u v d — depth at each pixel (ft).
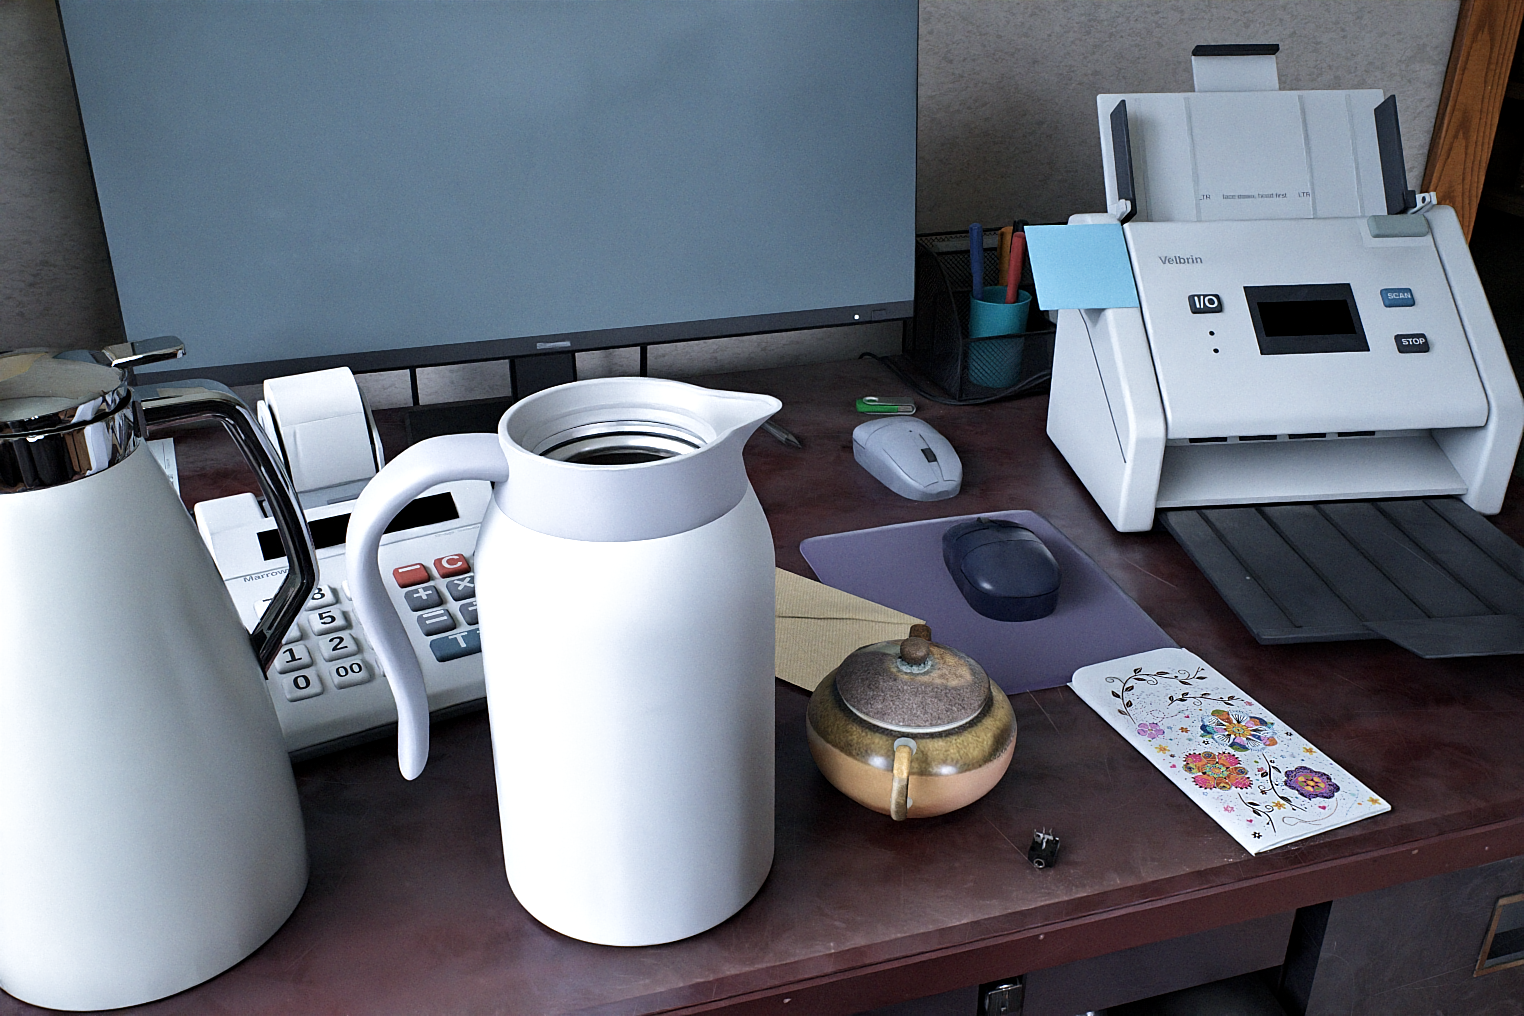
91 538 1.756
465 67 3.208
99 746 1.801
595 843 1.964
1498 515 3.383
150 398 1.858
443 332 3.403
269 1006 1.961
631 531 1.783
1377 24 4.850
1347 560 3.049
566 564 1.795
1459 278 3.373
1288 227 3.399
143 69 3.018
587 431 2.043
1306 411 3.179
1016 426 3.899
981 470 3.627
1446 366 3.254
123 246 3.128
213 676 1.911
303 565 2.088
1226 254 3.353
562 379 3.806
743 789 2.021
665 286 3.527
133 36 2.991
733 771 1.986
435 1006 1.961
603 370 4.566
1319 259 3.364
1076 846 2.272
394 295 3.339
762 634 1.956
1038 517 3.353
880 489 3.521
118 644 1.790
